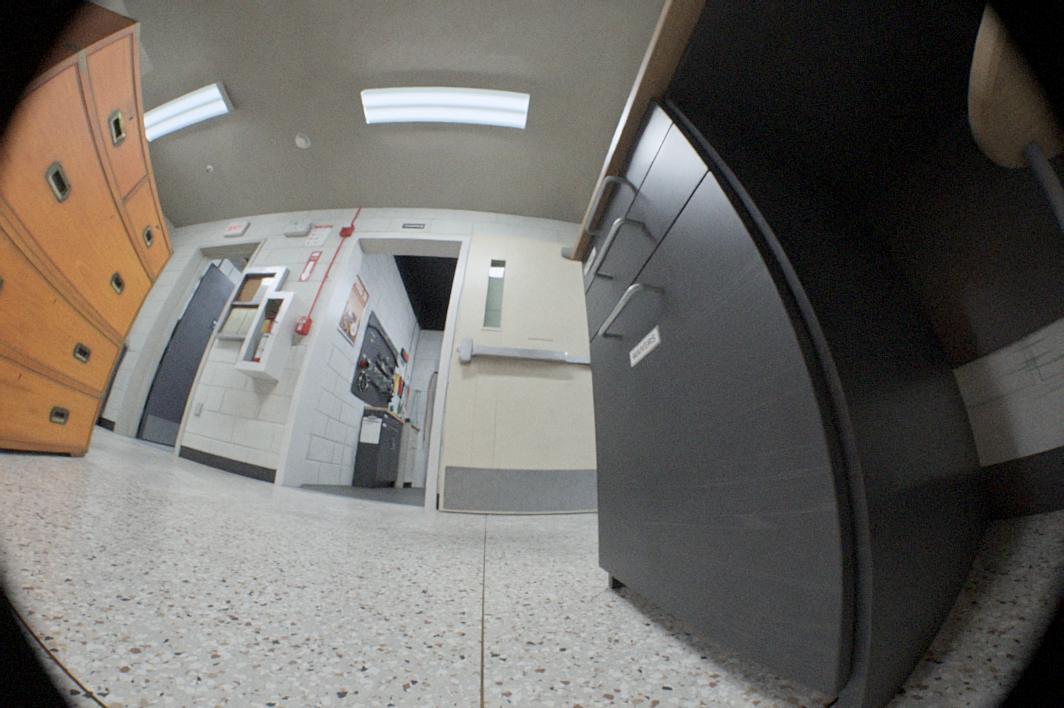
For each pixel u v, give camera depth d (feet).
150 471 1.852
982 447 0.535
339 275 6.728
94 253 0.868
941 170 0.639
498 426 5.579
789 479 0.477
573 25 3.675
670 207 1.014
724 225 0.724
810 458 0.436
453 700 0.472
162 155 3.889
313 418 6.332
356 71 4.130
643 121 1.180
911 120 0.608
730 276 0.714
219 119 3.914
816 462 0.420
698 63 0.841
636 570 1.034
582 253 2.220
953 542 0.314
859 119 0.779
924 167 0.746
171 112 2.912
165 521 0.933
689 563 0.739
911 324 0.723
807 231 0.694
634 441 1.238
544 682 0.577
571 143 6.346
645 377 1.196
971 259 0.593
